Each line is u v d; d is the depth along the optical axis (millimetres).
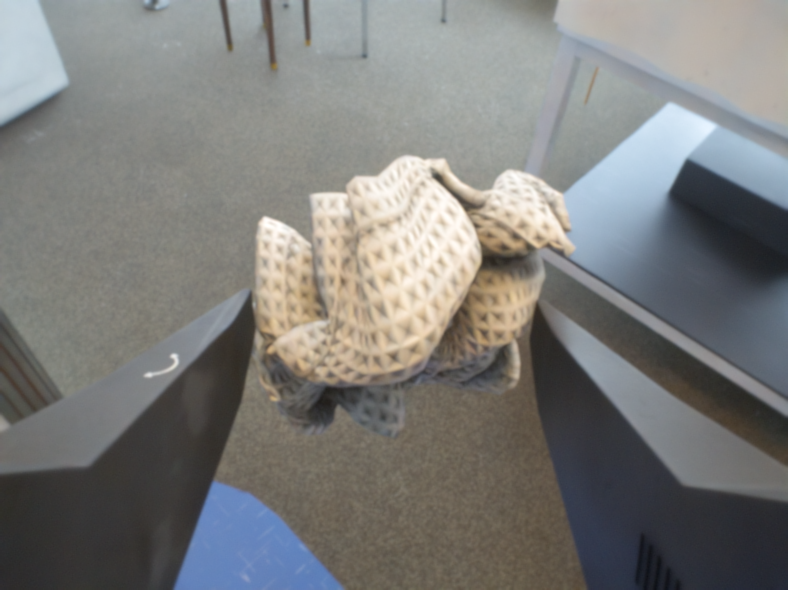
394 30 2497
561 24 1103
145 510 87
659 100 2309
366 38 2302
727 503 65
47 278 1601
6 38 1813
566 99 1246
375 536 1251
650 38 1027
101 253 1666
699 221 1564
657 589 80
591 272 1431
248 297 121
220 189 1852
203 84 2178
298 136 2033
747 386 1306
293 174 1915
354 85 2237
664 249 1493
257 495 1287
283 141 2012
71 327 1513
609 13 1044
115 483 78
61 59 2215
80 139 1951
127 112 2051
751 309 1393
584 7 1055
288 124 2069
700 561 70
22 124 1977
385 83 2258
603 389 93
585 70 2405
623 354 1574
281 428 1384
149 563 90
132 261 1656
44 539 66
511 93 2272
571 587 1216
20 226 1706
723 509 66
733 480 74
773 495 62
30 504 63
